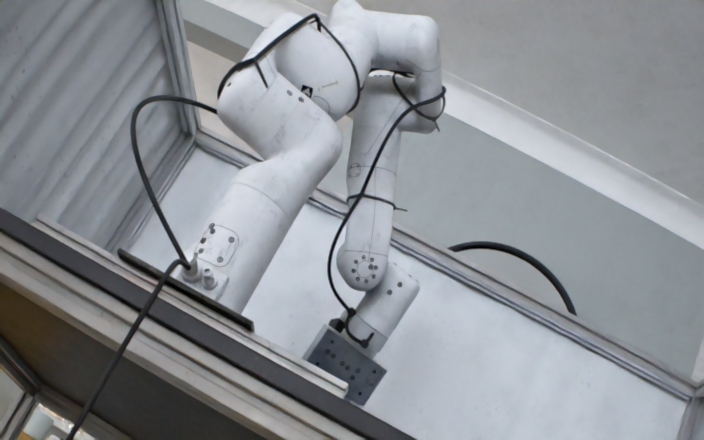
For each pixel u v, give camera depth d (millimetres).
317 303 2121
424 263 2179
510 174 2761
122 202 2119
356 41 1133
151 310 888
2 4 1297
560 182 2762
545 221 2705
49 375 1764
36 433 2870
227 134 3936
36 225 933
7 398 5354
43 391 1947
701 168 2522
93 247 926
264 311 2116
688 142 2461
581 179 2764
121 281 899
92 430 1909
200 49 3426
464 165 2763
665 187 2682
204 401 898
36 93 1535
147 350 882
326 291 2137
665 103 2381
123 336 887
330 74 1086
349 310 1386
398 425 2019
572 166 2774
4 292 1234
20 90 1468
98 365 1322
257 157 2205
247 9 2940
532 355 2093
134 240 2161
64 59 1571
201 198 2220
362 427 852
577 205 2734
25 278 906
